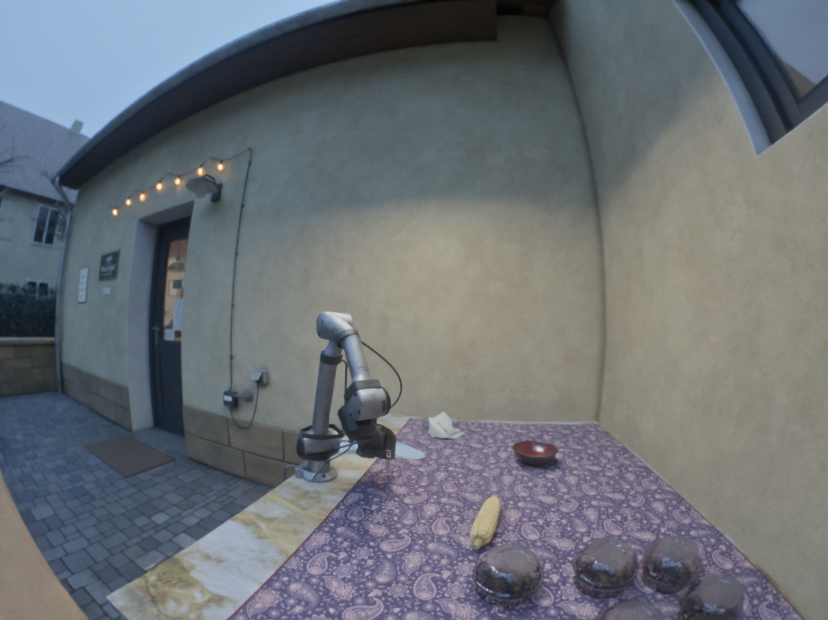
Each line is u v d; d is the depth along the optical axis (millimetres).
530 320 1537
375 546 517
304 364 1826
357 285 1758
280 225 1898
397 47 1736
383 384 1708
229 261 1993
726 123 406
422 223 1681
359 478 822
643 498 582
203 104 2131
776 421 323
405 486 782
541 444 960
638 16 564
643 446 922
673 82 561
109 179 2623
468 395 1600
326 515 619
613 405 1258
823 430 183
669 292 833
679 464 671
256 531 518
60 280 2800
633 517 515
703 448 573
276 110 1967
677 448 702
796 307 294
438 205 1663
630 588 309
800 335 281
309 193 1856
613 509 569
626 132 980
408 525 596
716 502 453
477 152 1616
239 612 294
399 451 1032
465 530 572
